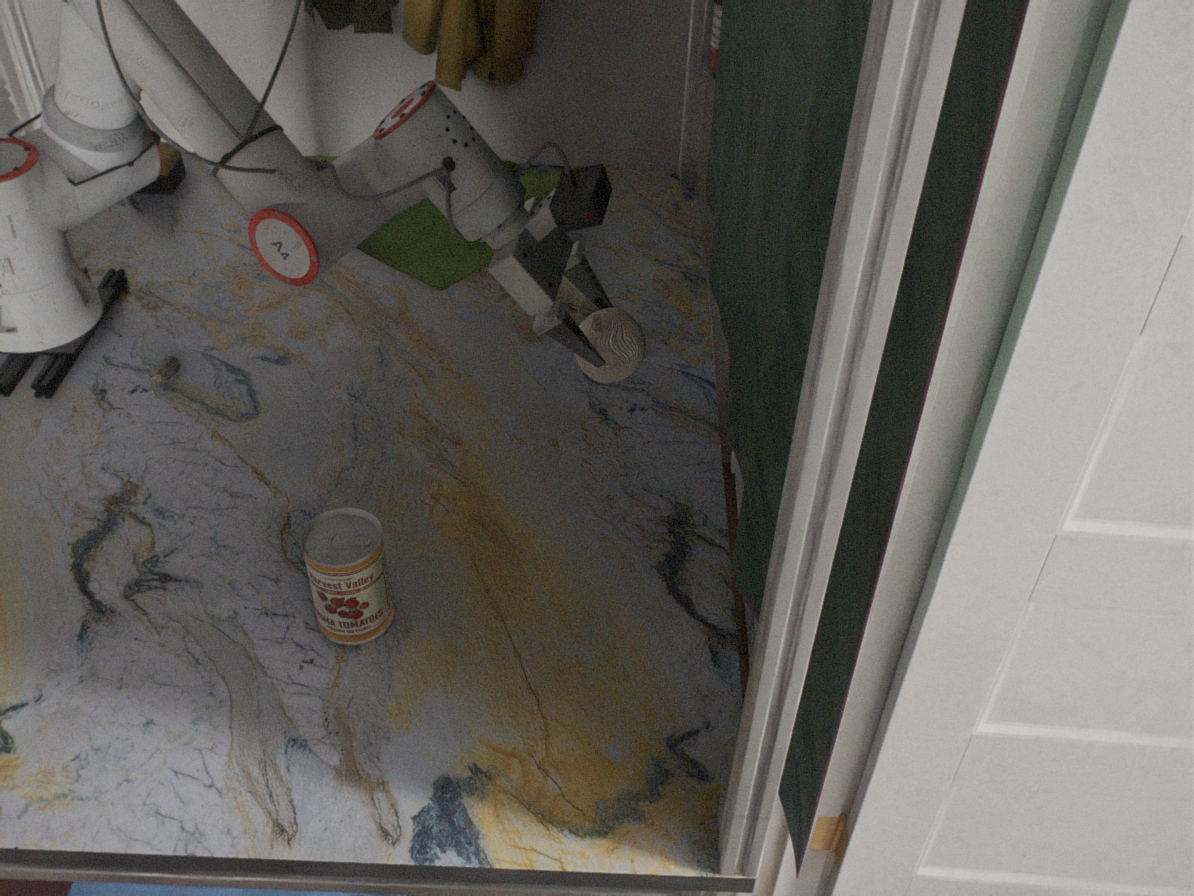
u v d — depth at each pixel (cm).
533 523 116.3
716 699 99.9
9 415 127.6
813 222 82.0
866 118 46.2
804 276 84.9
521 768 94.0
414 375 135.2
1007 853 157.2
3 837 88.0
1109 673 130.3
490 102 271.1
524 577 110.5
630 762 94.7
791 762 88.2
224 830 89.0
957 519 114.9
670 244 160.4
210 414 128.6
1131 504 113.0
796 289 86.5
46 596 107.1
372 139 108.6
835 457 58.6
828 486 60.1
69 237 157.7
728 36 150.4
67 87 125.0
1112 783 142.6
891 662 137.4
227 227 160.9
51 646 102.5
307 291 148.7
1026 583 120.1
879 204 49.4
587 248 158.9
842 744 148.3
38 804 90.3
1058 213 91.8
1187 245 92.6
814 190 81.0
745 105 126.9
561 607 107.7
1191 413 105.1
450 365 136.9
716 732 97.2
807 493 60.0
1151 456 108.8
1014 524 114.6
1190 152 87.4
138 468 121.3
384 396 131.9
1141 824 149.9
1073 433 106.3
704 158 278.2
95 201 133.5
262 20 260.5
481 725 97.2
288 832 89.0
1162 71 83.4
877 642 134.3
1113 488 111.8
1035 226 97.6
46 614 105.4
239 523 115.3
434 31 246.9
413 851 88.0
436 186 106.2
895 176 48.3
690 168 172.8
